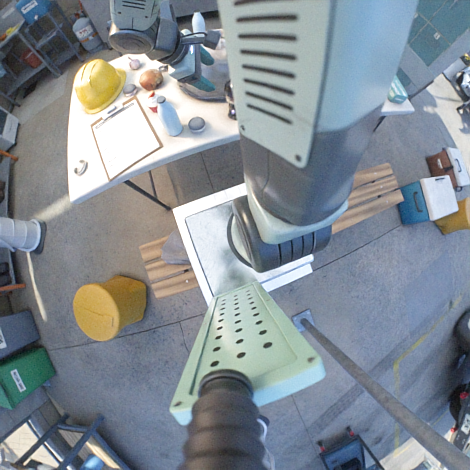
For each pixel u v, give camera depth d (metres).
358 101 0.052
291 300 1.249
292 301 1.248
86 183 0.506
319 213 0.119
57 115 1.266
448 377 1.262
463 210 1.083
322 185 0.093
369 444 1.109
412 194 1.209
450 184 1.099
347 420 1.148
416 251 1.377
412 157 1.498
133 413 1.034
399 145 1.496
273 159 0.102
